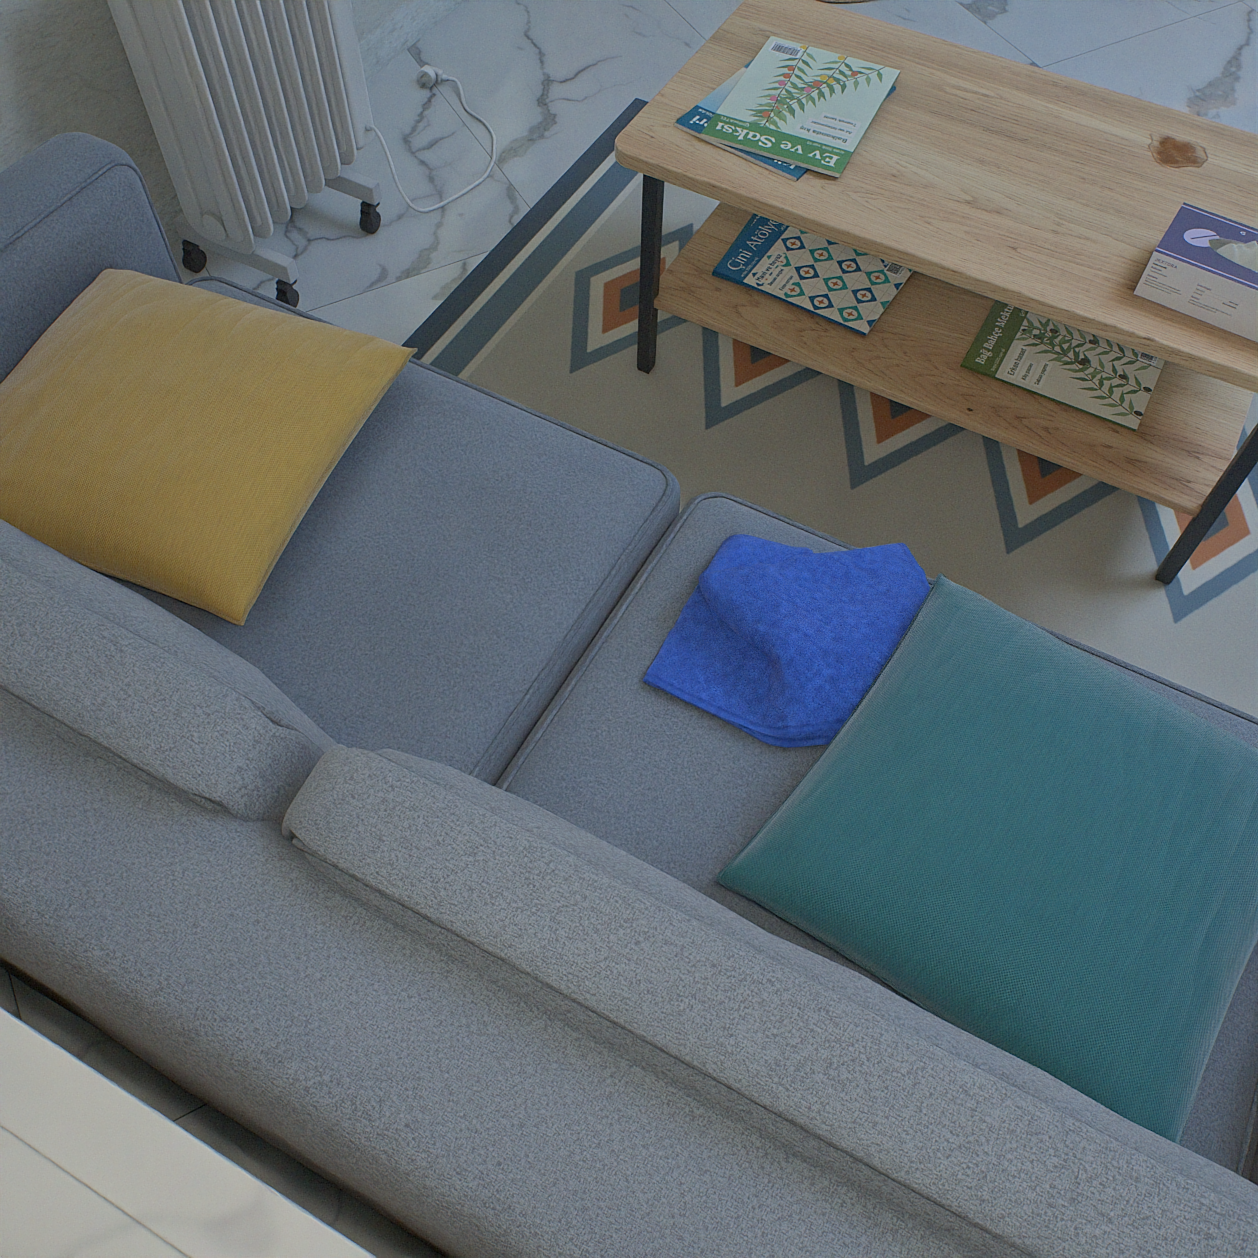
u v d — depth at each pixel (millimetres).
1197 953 897
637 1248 593
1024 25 2615
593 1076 638
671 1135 623
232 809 720
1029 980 884
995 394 1744
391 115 2377
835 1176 615
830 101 1652
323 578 1206
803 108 1641
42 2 1720
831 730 1104
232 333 1239
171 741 715
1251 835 954
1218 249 1415
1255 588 1752
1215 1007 893
